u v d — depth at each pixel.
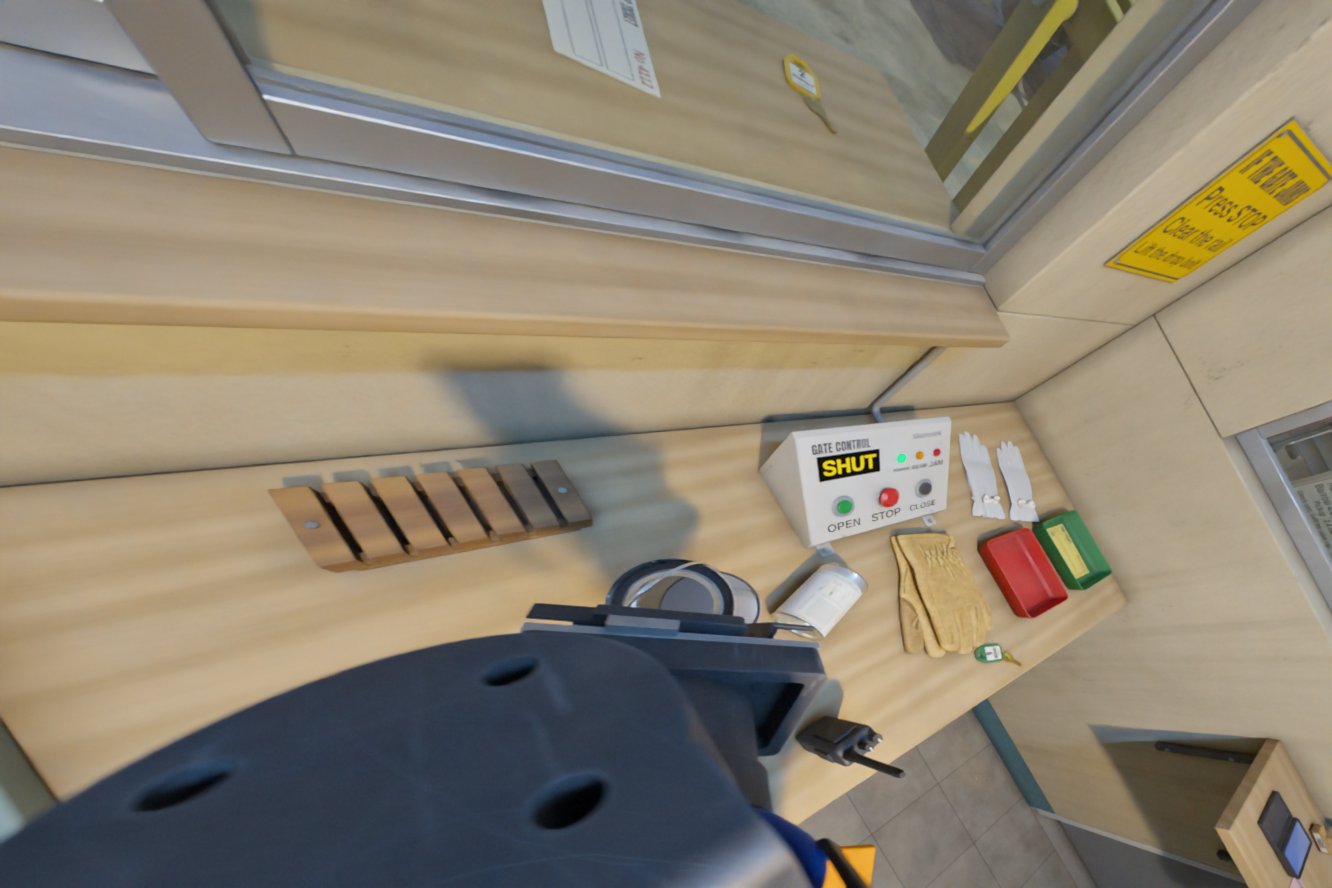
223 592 0.355
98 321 0.201
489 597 0.438
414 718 0.053
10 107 0.189
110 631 0.324
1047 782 1.537
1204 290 0.691
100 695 0.315
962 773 1.568
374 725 0.052
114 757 0.311
